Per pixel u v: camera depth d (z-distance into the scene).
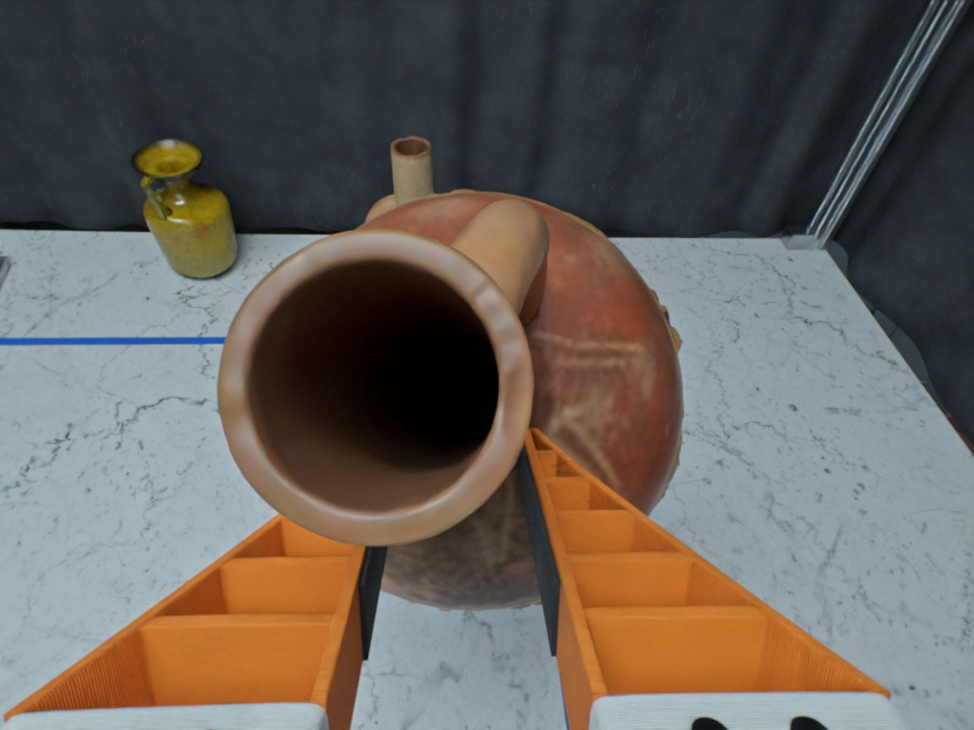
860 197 0.880
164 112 0.760
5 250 0.812
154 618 0.092
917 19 0.713
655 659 0.096
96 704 0.085
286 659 0.093
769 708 0.077
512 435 0.062
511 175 0.833
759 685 0.097
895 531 0.610
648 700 0.078
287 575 0.106
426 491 0.072
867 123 0.792
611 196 0.881
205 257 0.759
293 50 0.703
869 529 0.610
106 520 0.570
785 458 0.661
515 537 0.187
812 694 0.079
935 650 0.536
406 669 0.499
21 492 0.585
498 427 0.062
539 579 0.121
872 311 1.345
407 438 0.134
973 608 0.563
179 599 0.097
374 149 0.805
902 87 0.742
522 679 0.499
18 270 0.788
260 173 0.817
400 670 0.499
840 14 0.721
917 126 0.786
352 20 0.687
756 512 0.615
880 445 0.680
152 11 0.677
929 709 0.504
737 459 0.656
